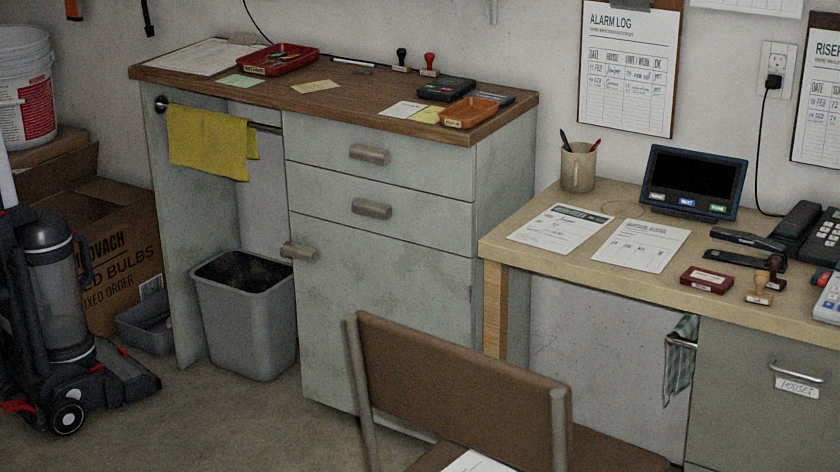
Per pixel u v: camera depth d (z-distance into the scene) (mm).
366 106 2433
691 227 2255
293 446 2818
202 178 3045
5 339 2864
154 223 3367
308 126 2522
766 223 2267
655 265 2099
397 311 2594
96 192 3351
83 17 3255
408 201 2446
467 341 2511
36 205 3300
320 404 2988
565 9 2399
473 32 2547
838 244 2105
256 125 2675
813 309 1899
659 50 2298
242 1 2894
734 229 2243
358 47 2745
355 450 2799
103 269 3225
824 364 1920
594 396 2764
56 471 2740
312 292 2727
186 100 2922
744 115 2271
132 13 3136
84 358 2923
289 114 2540
